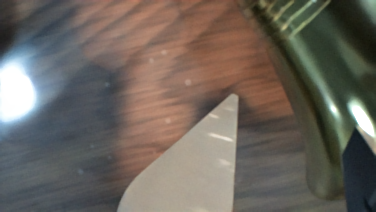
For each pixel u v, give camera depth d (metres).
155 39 0.298
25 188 0.350
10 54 0.310
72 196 0.350
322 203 0.335
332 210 0.337
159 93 0.313
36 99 0.321
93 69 0.310
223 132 0.153
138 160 0.334
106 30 0.299
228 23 0.291
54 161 0.339
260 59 0.298
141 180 0.127
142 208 0.119
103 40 0.301
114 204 0.350
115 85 0.313
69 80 0.314
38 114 0.326
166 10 0.291
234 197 0.339
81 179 0.344
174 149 0.141
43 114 0.325
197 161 0.139
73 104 0.321
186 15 0.291
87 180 0.343
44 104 0.322
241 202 0.340
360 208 0.167
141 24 0.295
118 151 0.332
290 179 0.330
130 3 0.291
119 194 0.346
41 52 0.308
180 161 0.137
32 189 0.350
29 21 0.300
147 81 0.310
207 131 0.152
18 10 0.298
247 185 0.334
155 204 0.122
